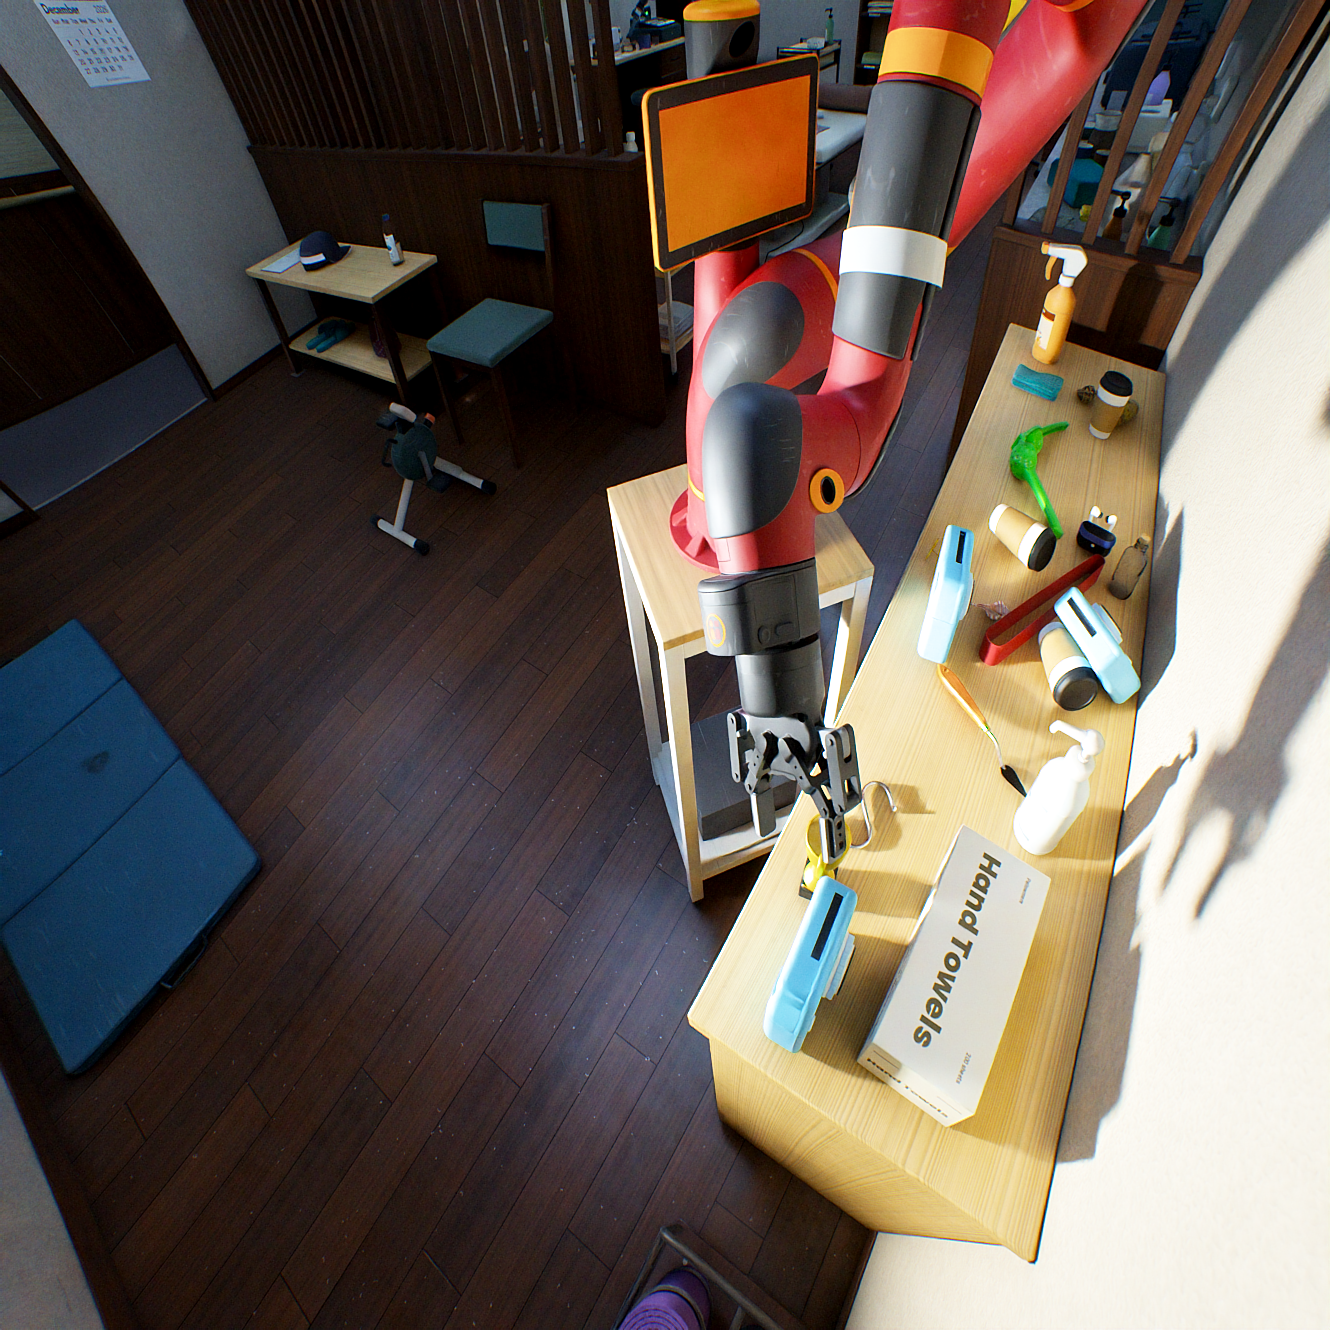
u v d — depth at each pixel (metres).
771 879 0.727
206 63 2.810
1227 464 0.740
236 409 3.265
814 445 0.496
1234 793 0.473
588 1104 1.296
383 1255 1.141
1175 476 0.976
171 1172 1.240
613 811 1.696
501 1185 1.209
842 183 4.542
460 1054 1.365
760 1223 1.144
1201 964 0.433
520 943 1.509
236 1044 1.385
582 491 2.467
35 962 1.495
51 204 3.329
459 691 1.960
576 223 2.219
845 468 0.533
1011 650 0.871
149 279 2.890
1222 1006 0.391
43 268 3.374
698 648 0.929
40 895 1.604
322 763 1.844
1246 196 1.131
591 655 2.000
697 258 0.674
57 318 3.477
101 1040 1.373
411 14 2.027
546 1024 1.398
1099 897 0.671
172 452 3.077
